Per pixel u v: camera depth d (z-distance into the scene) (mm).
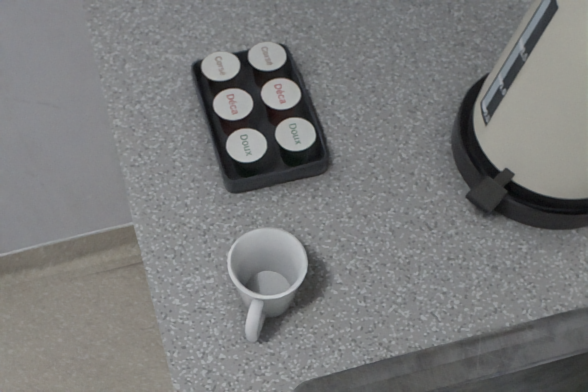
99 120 1135
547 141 466
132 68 594
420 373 494
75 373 1458
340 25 611
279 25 611
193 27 610
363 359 500
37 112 1075
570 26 402
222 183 552
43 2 890
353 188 551
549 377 550
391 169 557
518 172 505
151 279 523
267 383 494
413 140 567
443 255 530
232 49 601
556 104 440
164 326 509
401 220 541
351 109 578
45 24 922
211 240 534
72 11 914
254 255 497
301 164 552
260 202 546
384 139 567
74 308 1510
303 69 593
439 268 526
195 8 618
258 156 523
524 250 532
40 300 1517
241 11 617
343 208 544
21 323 1497
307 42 604
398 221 540
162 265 527
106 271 1541
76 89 1052
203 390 492
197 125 572
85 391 1444
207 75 550
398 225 539
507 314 513
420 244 533
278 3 620
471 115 543
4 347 1478
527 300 517
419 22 613
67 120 1113
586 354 511
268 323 510
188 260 528
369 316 512
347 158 561
